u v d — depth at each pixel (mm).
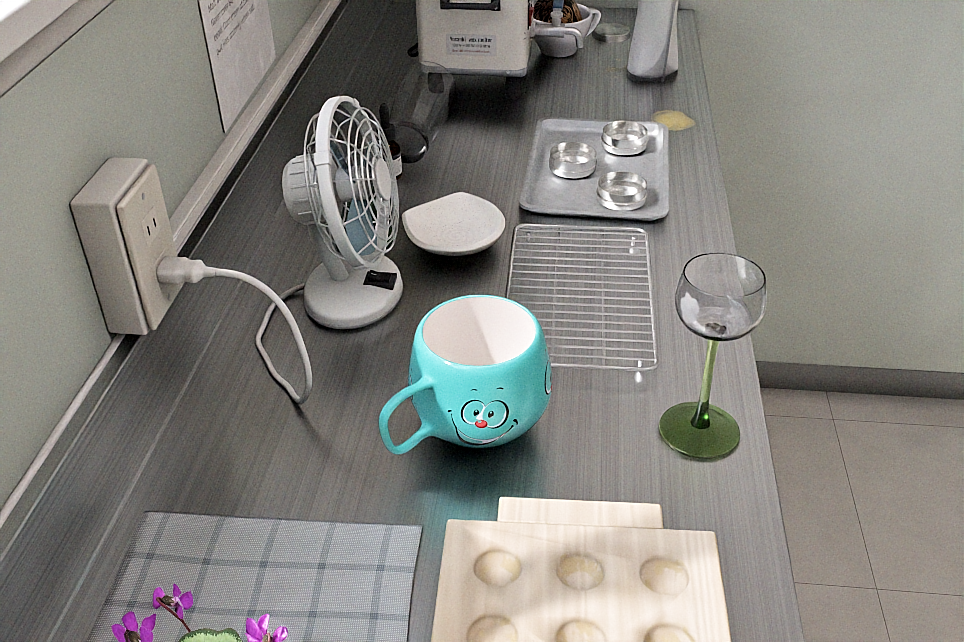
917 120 1818
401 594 742
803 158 1886
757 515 805
